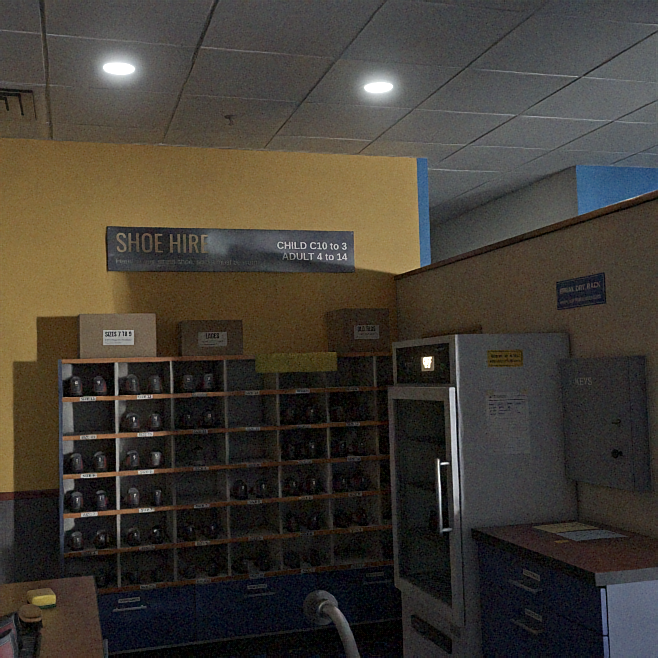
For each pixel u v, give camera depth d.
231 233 5.153
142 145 5.050
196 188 5.126
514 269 4.006
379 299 5.417
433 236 8.169
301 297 5.271
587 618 2.652
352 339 5.014
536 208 6.381
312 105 4.415
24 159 4.856
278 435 4.803
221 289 5.132
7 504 4.722
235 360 5.102
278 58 3.752
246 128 4.787
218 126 4.734
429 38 3.583
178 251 5.056
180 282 5.065
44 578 4.754
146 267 4.997
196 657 4.652
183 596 4.583
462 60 3.849
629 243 3.191
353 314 5.026
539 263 3.795
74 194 4.922
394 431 3.997
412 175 5.533
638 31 3.590
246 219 5.202
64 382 4.818
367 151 5.359
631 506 3.204
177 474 4.965
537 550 2.915
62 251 4.885
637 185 6.017
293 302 5.255
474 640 3.366
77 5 3.178
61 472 4.463
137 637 4.504
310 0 3.187
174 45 3.579
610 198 5.948
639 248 3.137
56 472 4.804
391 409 4.011
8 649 1.802
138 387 4.623
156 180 5.061
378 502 4.947
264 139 5.021
